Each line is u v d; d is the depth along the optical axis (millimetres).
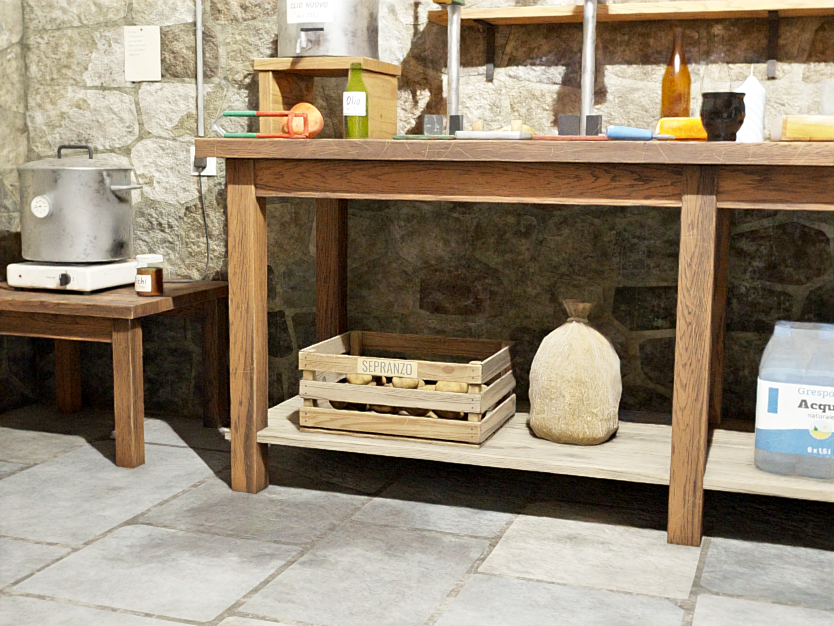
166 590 2093
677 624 1966
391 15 3072
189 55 3285
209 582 2134
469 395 2530
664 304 2928
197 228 3354
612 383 2582
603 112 2914
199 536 2386
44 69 3453
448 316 3134
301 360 2657
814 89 2744
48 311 2876
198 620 1963
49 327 2936
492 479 2827
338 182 2522
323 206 3083
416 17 3045
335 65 2711
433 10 2859
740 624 1968
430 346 2900
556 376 2565
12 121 3441
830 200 2188
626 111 2895
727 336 2891
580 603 2053
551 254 3011
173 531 2416
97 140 3427
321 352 2770
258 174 2585
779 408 2345
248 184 2586
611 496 2698
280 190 2572
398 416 2594
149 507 2581
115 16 3349
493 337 3093
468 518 2524
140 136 3380
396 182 2477
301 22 2726
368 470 2897
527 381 3082
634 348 2974
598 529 2460
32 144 3510
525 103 2980
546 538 2398
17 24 3432
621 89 2892
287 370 3322
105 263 3072
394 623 1957
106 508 2568
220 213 3322
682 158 2211
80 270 2955
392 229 3149
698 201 2260
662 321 2935
